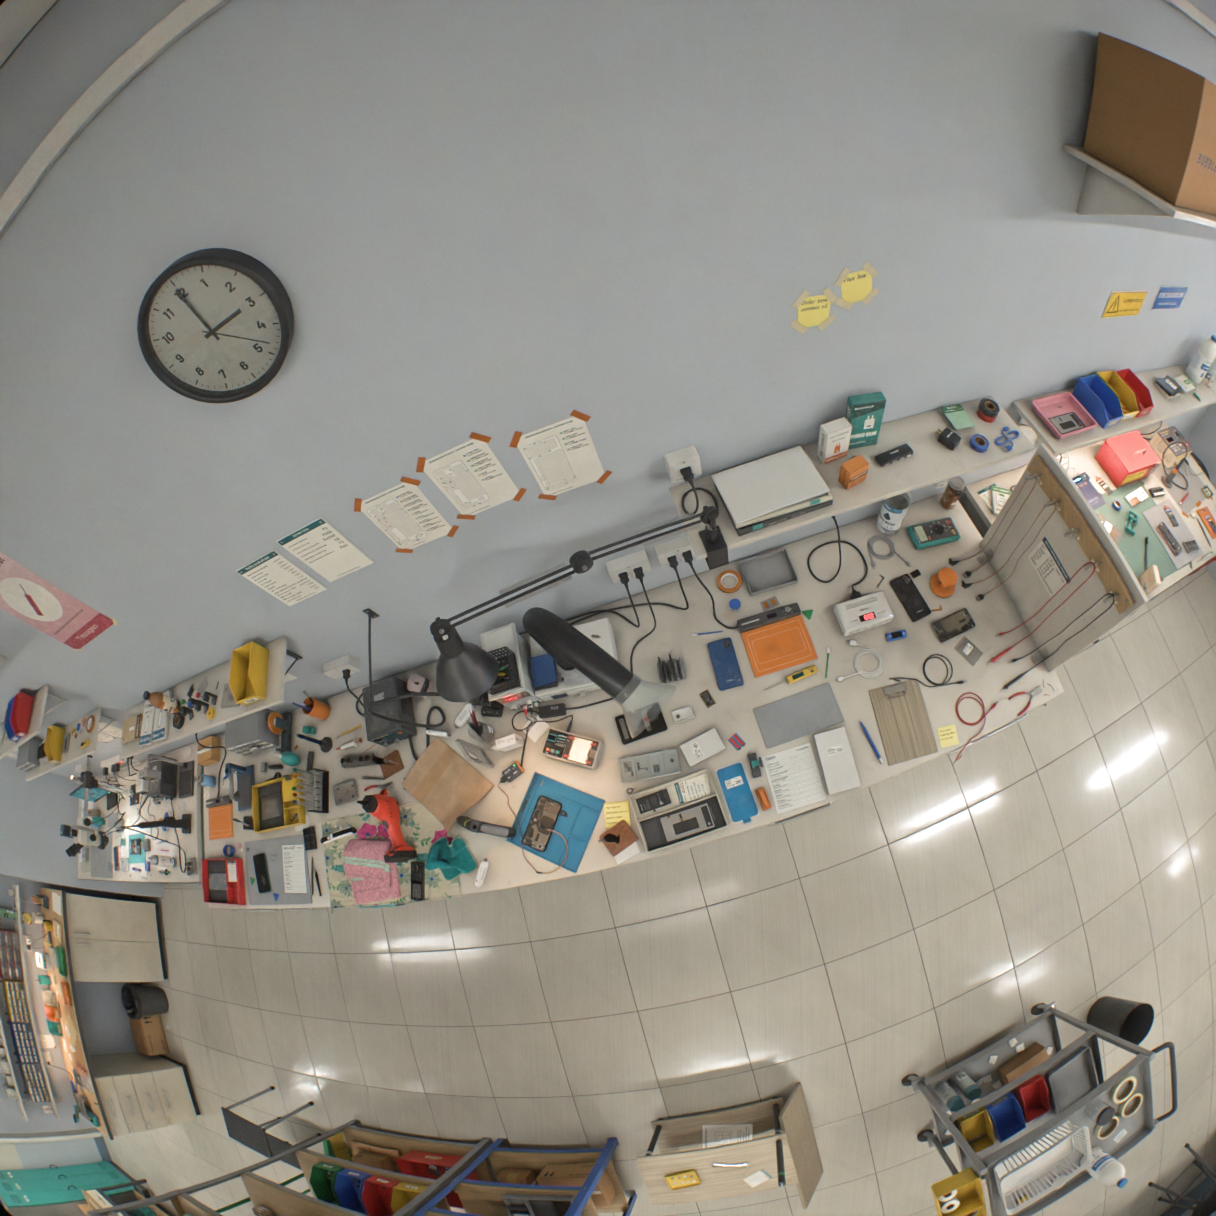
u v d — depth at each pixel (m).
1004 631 1.315
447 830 1.426
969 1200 0.518
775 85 0.460
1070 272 0.766
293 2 0.216
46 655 1.031
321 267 0.575
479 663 0.992
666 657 1.560
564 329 0.806
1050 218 0.638
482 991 1.860
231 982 2.035
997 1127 0.782
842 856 1.816
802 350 0.946
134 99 0.213
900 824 1.805
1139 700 1.641
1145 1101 0.428
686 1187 1.019
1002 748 1.803
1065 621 1.093
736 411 1.072
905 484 1.101
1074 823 1.545
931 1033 1.350
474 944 1.972
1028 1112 0.760
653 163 0.567
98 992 1.667
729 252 0.726
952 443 1.090
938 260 0.761
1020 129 0.466
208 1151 1.366
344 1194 0.954
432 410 0.881
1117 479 1.354
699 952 1.778
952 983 1.429
